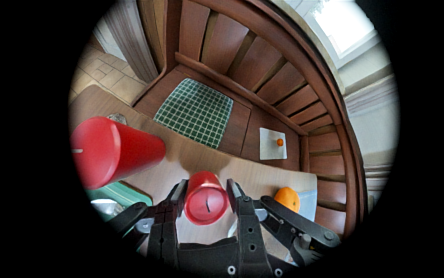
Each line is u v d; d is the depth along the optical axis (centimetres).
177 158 10.5
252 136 54.2
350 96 24.6
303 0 16.5
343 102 36.1
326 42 26.4
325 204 32.0
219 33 28.8
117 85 51.5
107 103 7.1
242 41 33.4
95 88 6.0
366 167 19.4
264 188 14.5
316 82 33.2
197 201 6.2
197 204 6.1
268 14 17.9
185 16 23.1
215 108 45.9
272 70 41.9
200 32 29.1
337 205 25.2
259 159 50.0
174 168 9.8
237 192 6.5
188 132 35.4
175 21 24.6
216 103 48.1
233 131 49.5
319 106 44.2
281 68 35.6
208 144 37.8
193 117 38.7
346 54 24.5
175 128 33.4
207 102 45.0
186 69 50.3
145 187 6.9
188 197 5.6
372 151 21.2
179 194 5.1
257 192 13.5
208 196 6.9
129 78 60.4
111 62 50.0
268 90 48.0
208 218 5.6
